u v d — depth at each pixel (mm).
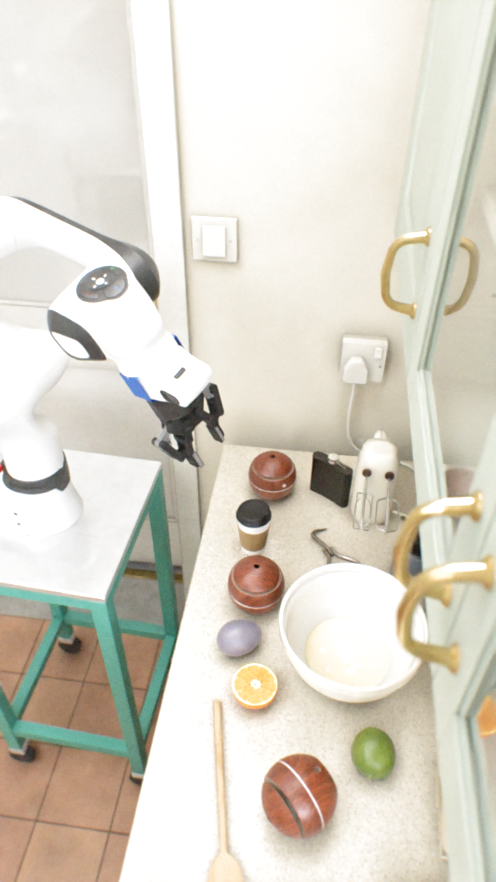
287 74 1051
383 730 1007
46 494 1294
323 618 1124
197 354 1427
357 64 1029
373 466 1215
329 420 1497
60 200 1547
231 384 1467
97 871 1656
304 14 995
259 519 1186
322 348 1375
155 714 1964
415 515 427
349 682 1040
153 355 877
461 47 632
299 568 1240
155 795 935
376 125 1083
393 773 959
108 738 1701
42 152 1479
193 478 1658
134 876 860
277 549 1274
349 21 994
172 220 1221
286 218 1204
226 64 1053
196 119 1113
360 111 1072
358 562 1241
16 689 2021
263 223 1216
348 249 1227
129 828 1730
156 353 878
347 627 1116
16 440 1173
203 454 1618
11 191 1549
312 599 1116
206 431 1568
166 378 893
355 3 978
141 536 2294
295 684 1063
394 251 737
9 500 1305
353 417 1483
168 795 935
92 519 1378
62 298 890
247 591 1114
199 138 1133
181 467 1638
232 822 909
